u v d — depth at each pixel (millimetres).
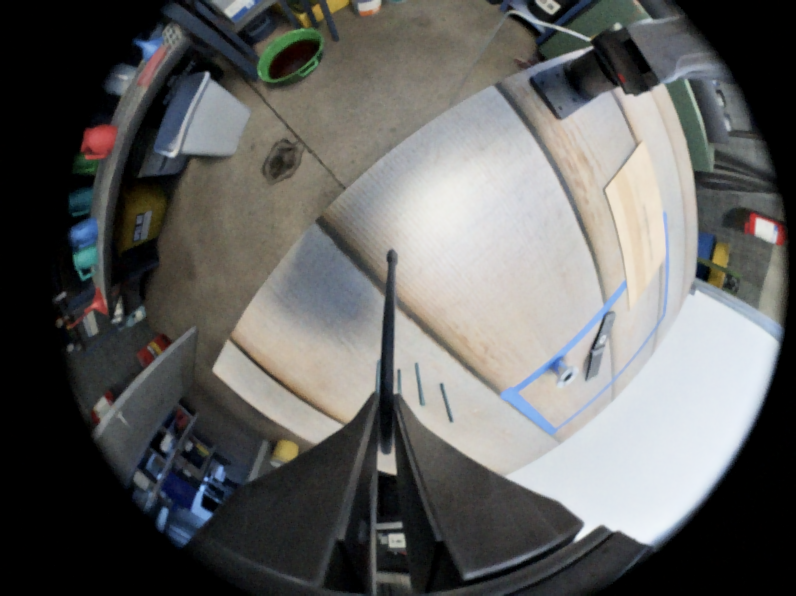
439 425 322
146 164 329
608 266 260
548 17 437
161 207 626
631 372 424
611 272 265
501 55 696
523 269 241
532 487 419
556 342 290
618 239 247
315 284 219
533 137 193
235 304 960
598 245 246
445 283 235
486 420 336
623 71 75
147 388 358
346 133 788
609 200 221
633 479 173
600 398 421
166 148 343
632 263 264
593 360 309
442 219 213
